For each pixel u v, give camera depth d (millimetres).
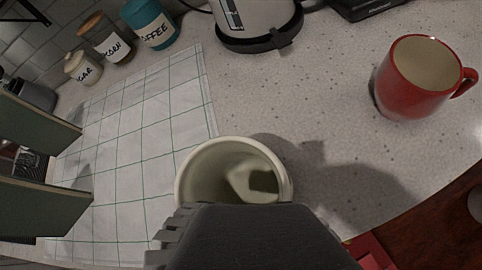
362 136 207
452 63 142
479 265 352
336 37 310
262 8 282
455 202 558
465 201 537
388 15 302
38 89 447
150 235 198
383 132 200
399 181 161
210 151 158
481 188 488
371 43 280
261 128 257
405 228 596
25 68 469
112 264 176
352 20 303
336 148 210
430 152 163
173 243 56
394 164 174
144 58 452
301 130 238
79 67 418
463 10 248
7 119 233
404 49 188
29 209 162
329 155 208
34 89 432
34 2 349
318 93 262
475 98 169
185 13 521
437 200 605
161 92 358
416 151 171
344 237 147
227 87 318
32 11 359
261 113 271
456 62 135
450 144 157
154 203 227
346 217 160
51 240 212
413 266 475
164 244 55
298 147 226
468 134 153
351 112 230
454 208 545
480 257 368
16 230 146
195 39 427
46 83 535
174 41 447
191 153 150
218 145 157
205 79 342
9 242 221
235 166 222
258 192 199
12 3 322
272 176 206
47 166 336
